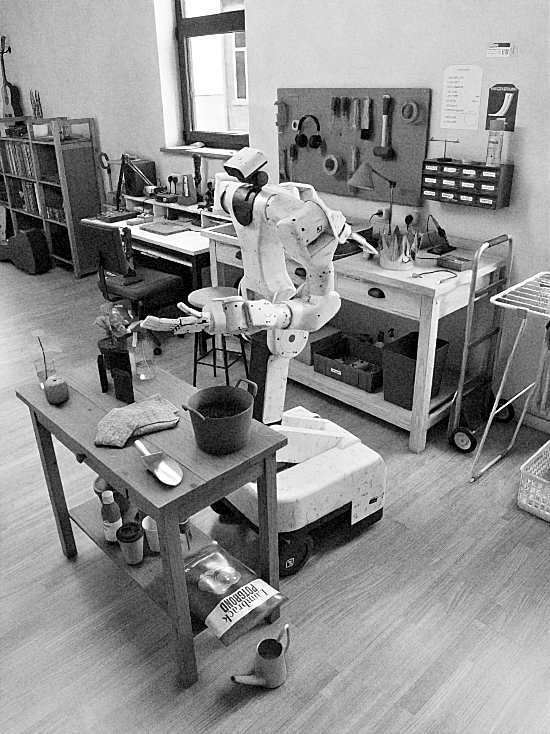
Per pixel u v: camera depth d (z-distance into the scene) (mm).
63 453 3095
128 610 2165
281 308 1793
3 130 7039
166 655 1988
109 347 2202
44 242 5843
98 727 1758
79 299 5247
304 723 1758
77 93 5531
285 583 2265
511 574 2262
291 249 1785
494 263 2899
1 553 2440
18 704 1827
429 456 2982
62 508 2316
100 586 2272
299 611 2143
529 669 1889
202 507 1670
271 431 1819
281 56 3640
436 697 1818
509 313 3090
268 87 3799
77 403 2007
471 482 2783
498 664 1912
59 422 1899
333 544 2447
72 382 2147
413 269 2838
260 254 1929
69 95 5650
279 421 2251
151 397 1990
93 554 2428
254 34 3739
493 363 3126
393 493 2731
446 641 2003
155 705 1823
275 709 1802
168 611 1909
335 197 3692
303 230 1725
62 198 5999
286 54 3607
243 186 1913
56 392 1986
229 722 1768
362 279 2914
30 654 1996
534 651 1949
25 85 6260
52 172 5847
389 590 2217
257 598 1862
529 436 3112
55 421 1905
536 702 1783
